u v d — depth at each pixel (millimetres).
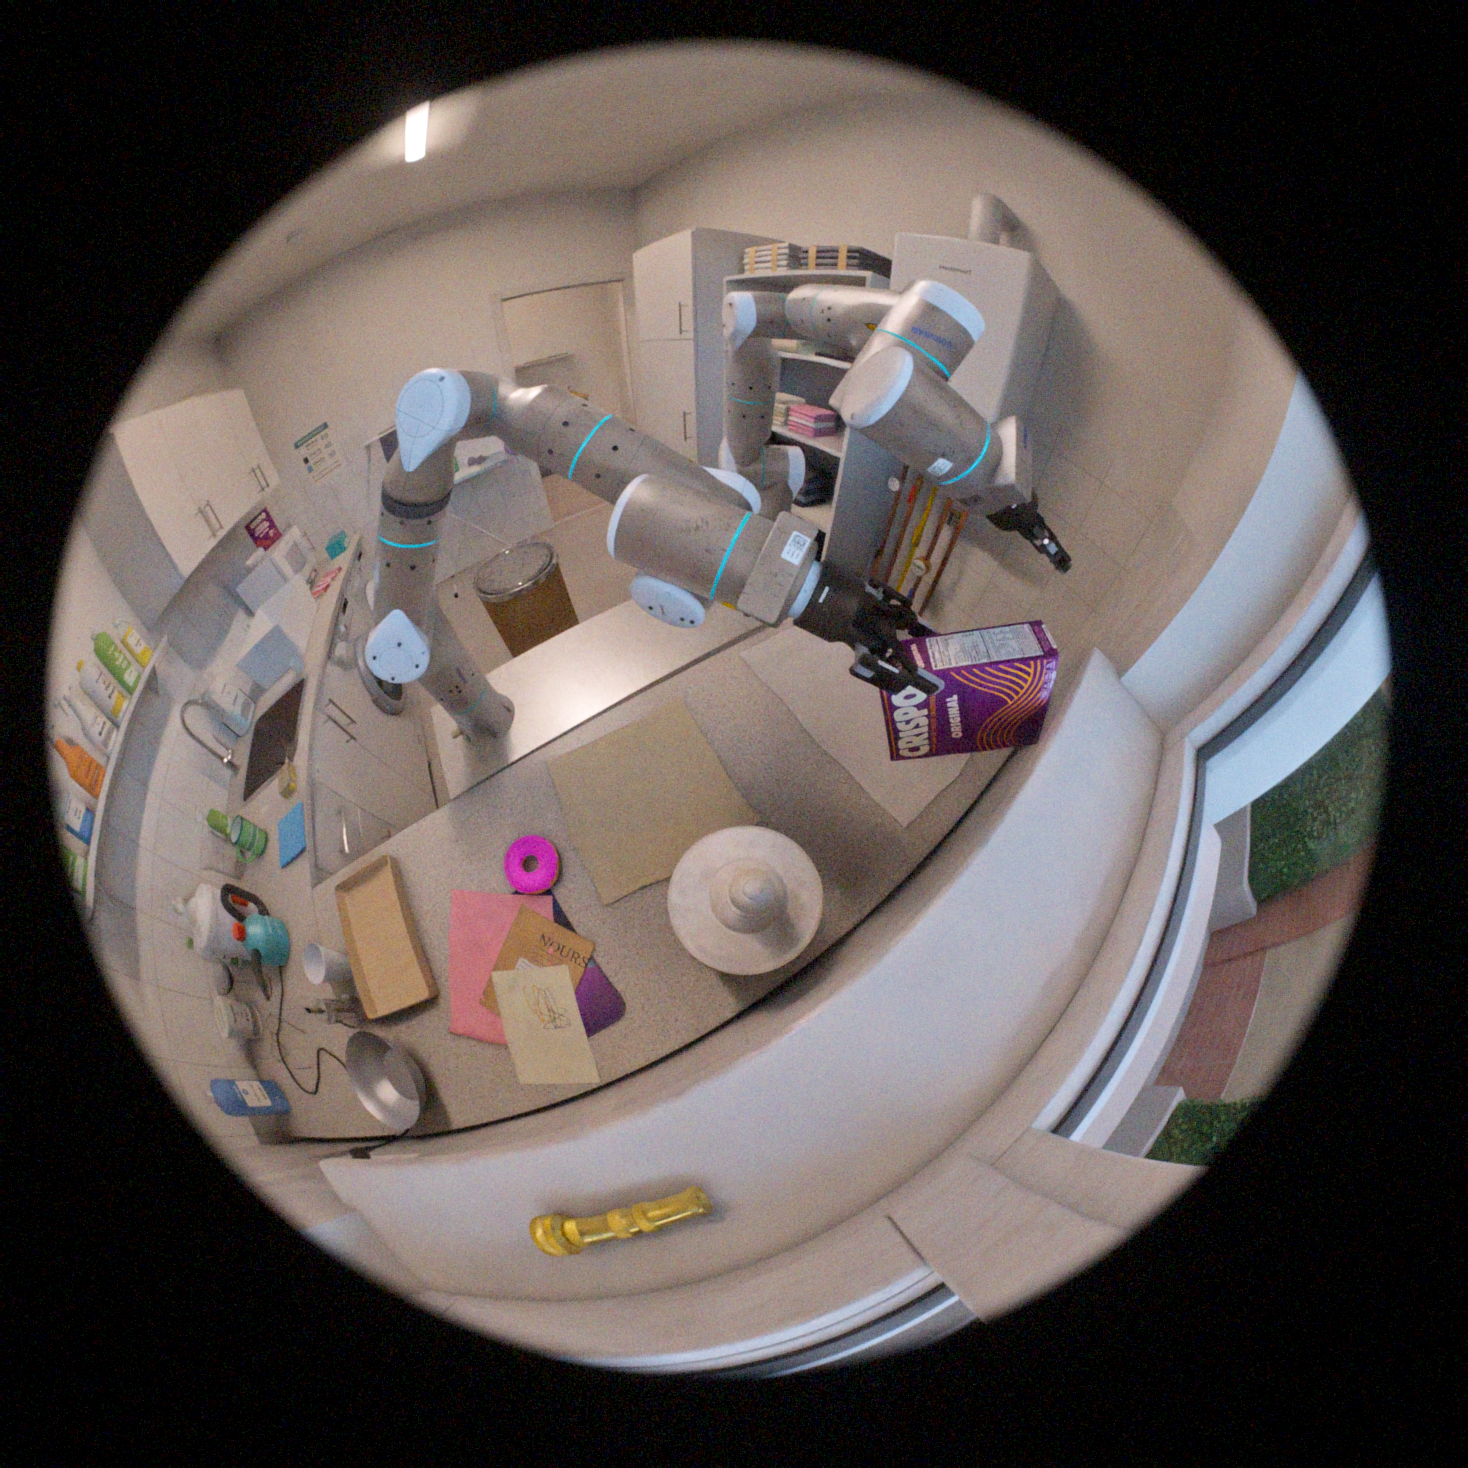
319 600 1126
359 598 1425
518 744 804
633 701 777
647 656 947
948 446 249
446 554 2454
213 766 520
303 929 421
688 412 1450
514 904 538
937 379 212
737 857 400
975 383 631
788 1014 358
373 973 414
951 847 541
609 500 422
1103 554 752
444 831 605
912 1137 118
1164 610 273
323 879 549
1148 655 281
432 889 538
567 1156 114
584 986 471
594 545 2699
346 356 855
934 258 410
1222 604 154
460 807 635
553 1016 433
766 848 411
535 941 503
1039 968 176
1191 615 203
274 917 408
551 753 708
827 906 551
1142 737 283
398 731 1391
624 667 928
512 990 450
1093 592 847
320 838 610
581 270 1325
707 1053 369
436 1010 407
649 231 1134
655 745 714
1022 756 613
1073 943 180
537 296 2116
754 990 478
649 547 325
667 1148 126
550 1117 303
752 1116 142
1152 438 393
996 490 265
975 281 392
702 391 1339
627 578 2438
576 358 2984
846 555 1594
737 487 434
